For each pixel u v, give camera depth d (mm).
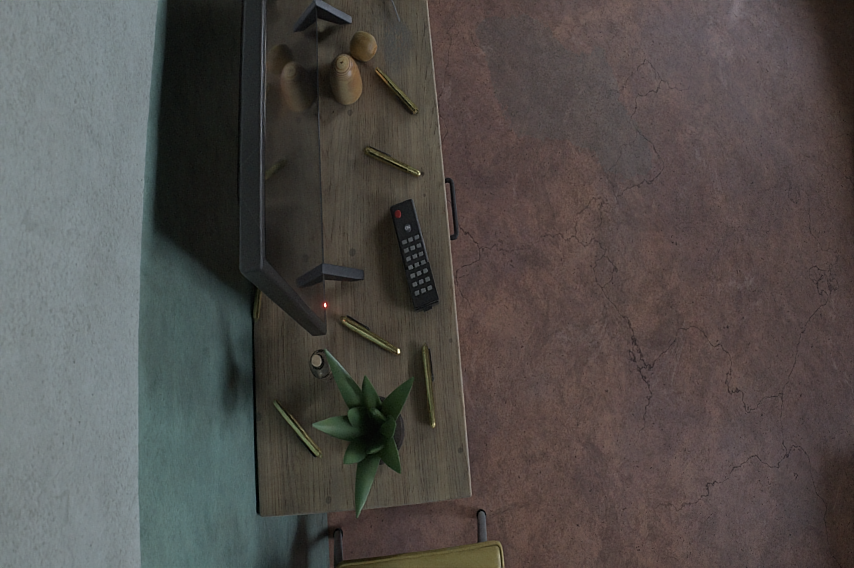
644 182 1646
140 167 586
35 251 396
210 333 766
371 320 958
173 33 697
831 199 1612
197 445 683
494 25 1780
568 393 1523
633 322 1557
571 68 1737
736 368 1514
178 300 667
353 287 972
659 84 1716
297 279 715
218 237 834
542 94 1720
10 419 352
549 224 1629
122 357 519
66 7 449
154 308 599
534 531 1447
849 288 1546
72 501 413
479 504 1469
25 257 383
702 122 1683
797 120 1675
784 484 1435
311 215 846
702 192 1632
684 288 1571
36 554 361
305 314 761
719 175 1643
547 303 1579
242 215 571
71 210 449
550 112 1706
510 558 1435
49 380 402
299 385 939
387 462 732
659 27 1762
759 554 1398
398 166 1005
